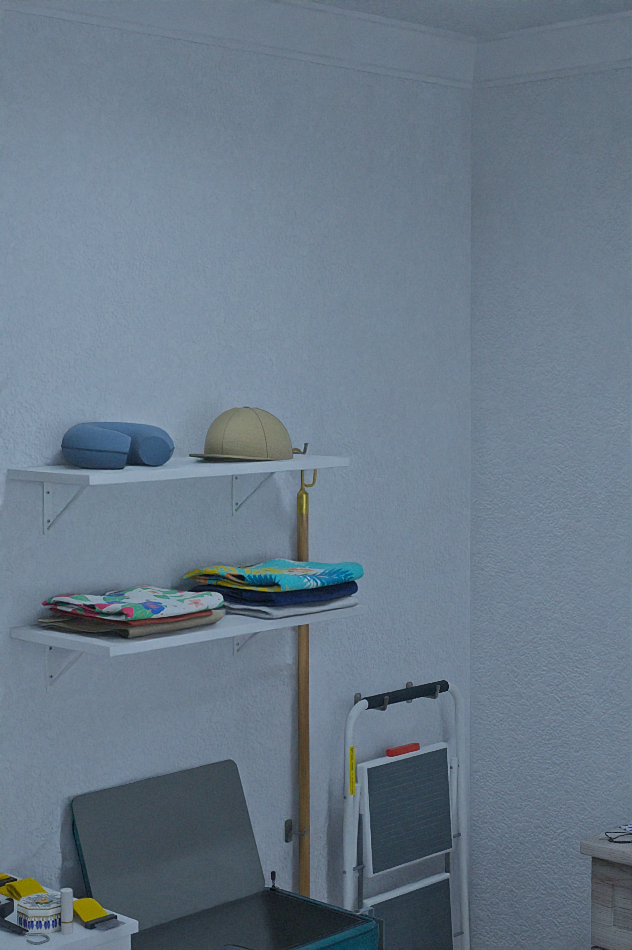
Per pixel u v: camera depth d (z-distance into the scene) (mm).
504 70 3942
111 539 3312
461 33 3869
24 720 3182
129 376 3325
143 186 3328
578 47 3770
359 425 3814
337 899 3837
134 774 3384
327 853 3805
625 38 3678
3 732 3149
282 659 3672
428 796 3919
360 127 3769
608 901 3330
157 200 3355
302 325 3667
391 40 3746
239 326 3532
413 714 3998
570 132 3847
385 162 3834
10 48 3087
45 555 3199
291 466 3310
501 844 4105
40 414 3175
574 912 3961
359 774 3779
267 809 3661
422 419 3970
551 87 3877
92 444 3061
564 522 3919
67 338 3212
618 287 3779
